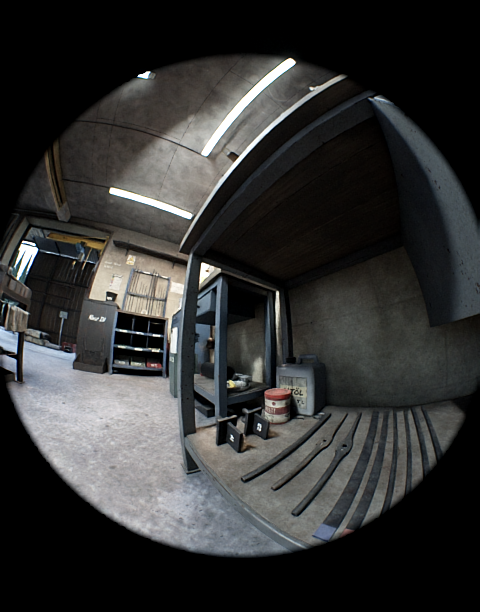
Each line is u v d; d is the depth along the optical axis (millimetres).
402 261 399
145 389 1120
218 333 679
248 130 964
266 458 240
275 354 908
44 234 1463
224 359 656
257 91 473
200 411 826
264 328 1031
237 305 938
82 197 1196
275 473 184
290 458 228
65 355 1394
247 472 193
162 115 629
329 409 468
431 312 220
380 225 353
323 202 331
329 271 630
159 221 2252
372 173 197
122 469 191
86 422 325
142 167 1207
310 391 464
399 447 119
